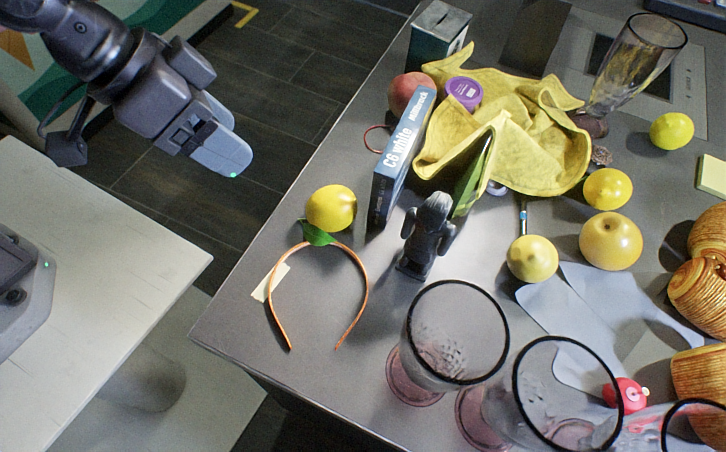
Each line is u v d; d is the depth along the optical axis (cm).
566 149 65.4
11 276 55.8
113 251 66.1
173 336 133.2
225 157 36.6
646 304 53.0
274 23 229.0
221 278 146.5
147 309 61.6
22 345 57.5
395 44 78.9
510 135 52.8
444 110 60.3
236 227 158.1
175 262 65.9
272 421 123.4
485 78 73.2
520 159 55.6
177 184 166.6
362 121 67.2
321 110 195.5
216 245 153.3
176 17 189.7
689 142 70.5
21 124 145.9
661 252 57.9
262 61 211.1
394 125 67.3
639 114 73.4
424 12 66.2
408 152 48.9
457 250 55.6
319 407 45.5
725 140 71.4
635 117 72.9
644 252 57.7
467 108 61.9
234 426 120.8
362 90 71.2
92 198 71.1
